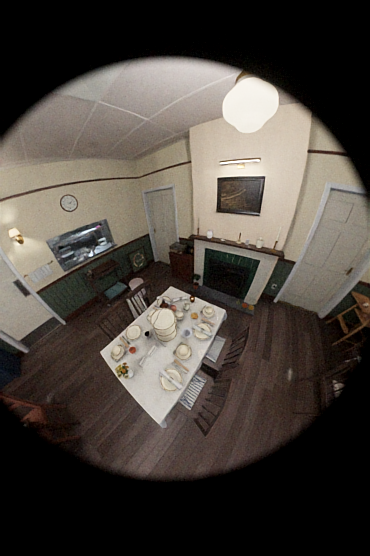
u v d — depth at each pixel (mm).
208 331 980
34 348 1465
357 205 595
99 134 943
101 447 576
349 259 861
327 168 633
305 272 1387
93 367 1323
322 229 1004
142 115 789
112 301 2457
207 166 1290
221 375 1145
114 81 368
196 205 1713
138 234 2973
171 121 944
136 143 1382
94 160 1576
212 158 1194
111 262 2370
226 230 1629
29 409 704
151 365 804
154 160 1934
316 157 653
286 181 858
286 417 592
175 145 1554
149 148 1635
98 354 1493
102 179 1818
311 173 770
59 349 1513
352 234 748
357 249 751
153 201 2683
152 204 2753
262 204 1147
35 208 1191
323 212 910
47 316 1708
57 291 1769
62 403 875
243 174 1099
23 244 1192
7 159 615
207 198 1548
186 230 2426
